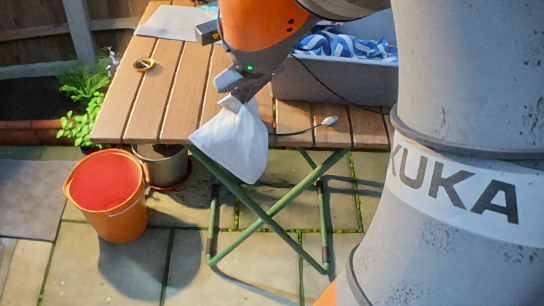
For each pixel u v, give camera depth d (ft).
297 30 1.678
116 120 2.697
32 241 4.667
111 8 5.689
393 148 0.712
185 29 3.447
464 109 0.521
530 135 0.463
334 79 2.627
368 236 0.749
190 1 3.733
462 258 0.535
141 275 4.466
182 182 5.325
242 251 4.711
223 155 2.629
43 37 5.960
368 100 2.766
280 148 5.790
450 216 0.553
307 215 5.056
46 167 5.437
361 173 5.506
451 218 0.551
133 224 4.536
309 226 4.952
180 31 3.426
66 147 5.750
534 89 0.445
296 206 5.143
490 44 0.462
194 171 5.489
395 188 0.669
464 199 0.534
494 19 0.444
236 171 2.678
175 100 2.831
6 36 5.815
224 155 2.629
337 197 5.237
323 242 4.712
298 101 2.836
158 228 4.908
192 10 3.679
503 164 0.493
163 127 2.653
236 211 5.079
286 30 1.650
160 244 4.744
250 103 2.604
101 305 4.184
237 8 1.564
